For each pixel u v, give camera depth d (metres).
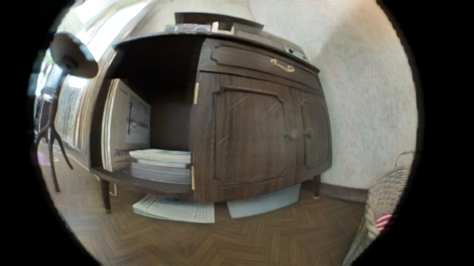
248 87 0.260
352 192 0.154
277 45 0.356
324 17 0.232
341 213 0.120
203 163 0.202
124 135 0.287
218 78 0.248
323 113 0.320
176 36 0.252
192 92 0.633
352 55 0.182
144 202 0.259
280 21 0.605
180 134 0.569
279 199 0.315
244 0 1.150
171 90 0.607
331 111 0.347
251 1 1.066
